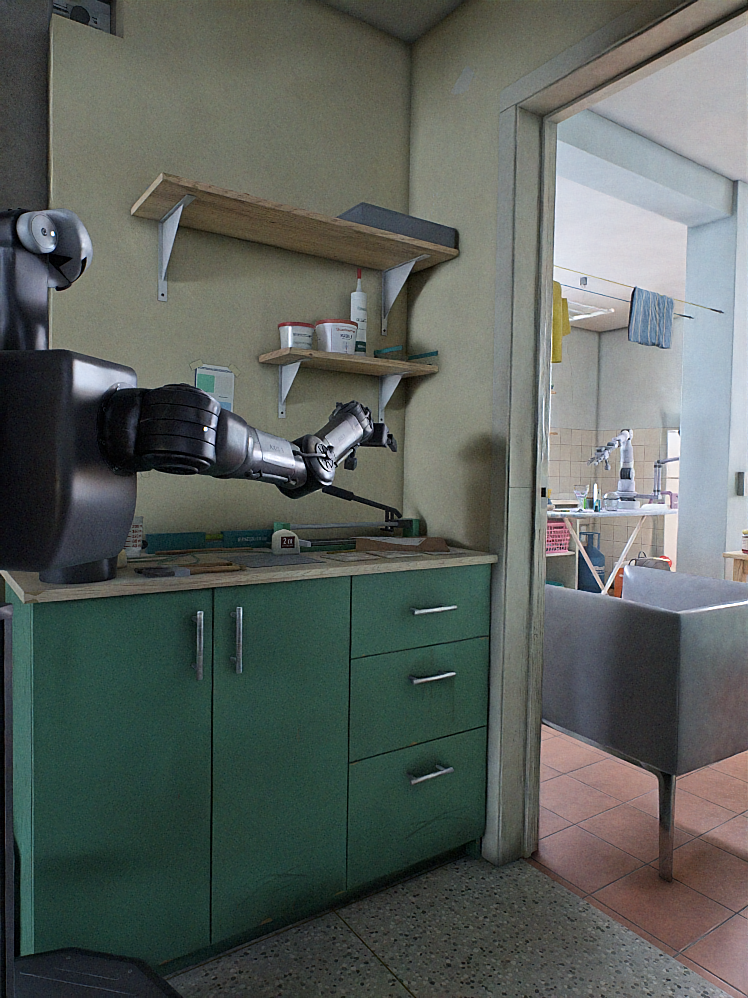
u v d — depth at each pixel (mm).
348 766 1607
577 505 5687
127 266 1689
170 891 1369
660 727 1786
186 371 1784
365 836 1641
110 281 1667
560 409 6214
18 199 1612
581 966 1479
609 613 1927
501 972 1457
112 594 1267
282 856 1513
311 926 1594
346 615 1584
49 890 1239
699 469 3253
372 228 1789
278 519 1955
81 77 1611
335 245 1887
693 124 2613
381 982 1423
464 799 1823
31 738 1228
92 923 1285
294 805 1525
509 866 1851
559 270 4534
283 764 1505
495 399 1839
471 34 1925
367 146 2075
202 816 1402
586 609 1998
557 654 2092
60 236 928
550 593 2123
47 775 1229
